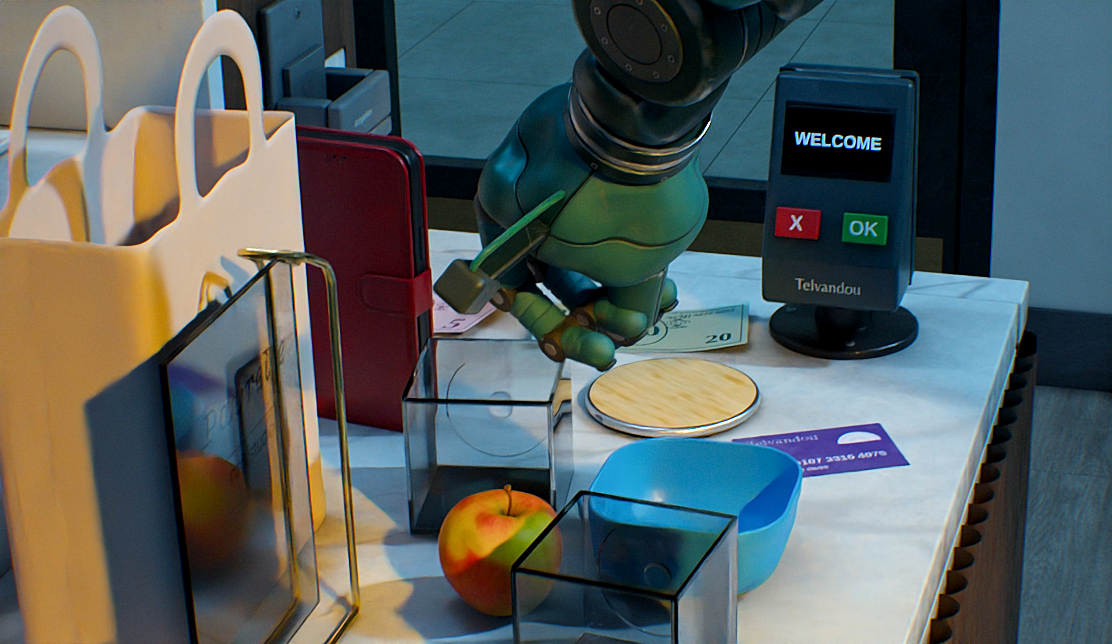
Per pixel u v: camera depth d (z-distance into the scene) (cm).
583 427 126.8
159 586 99.1
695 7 83.5
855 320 136.4
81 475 98.1
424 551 113.8
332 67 144.1
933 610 113.4
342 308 125.3
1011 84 296.7
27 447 98.1
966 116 300.3
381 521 117.0
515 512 106.9
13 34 133.1
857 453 122.6
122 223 110.2
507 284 102.5
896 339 135.4
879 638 104.7
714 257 150.4
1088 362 307.5
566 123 95.1
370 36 323.1
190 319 98.6
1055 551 267.2
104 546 99.2
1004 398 137.5
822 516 116.1
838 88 131.0
